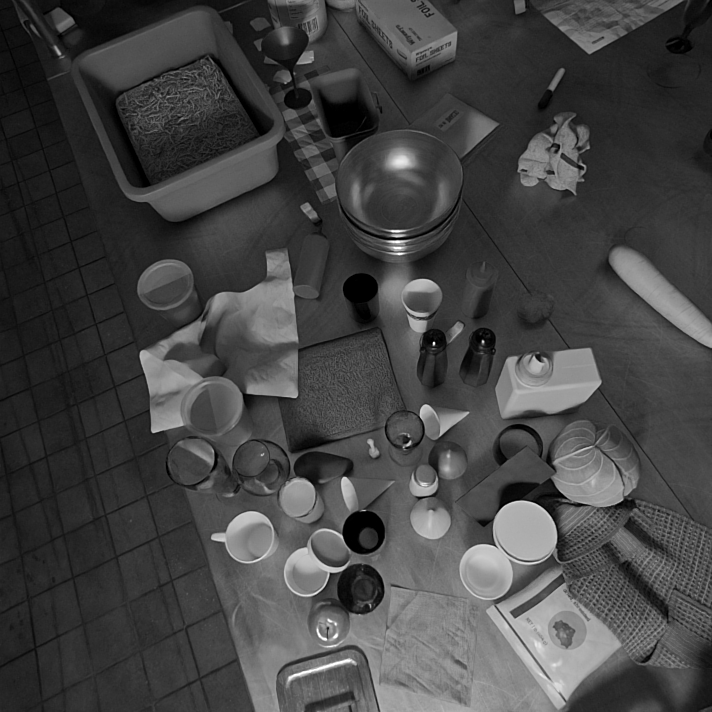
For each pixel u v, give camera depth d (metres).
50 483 2.143
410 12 1.515
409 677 0.968
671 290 1.148
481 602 1.007
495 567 1.015
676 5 1.534
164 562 1.981
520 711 0.937
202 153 1.400
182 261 1.377
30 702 1.855
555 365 0.997
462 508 1.048
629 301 1.209
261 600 1.047
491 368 1.181
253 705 0.982
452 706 0.949
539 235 1.299
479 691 0.954
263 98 1.321
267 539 1.083
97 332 2.392
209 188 1.347
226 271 1.352
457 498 1.083
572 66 1.495
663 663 0.937
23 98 3.028
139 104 1.494
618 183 1.332
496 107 1.467
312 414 1.158
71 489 2.125
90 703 1.832
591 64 1.491
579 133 1.292
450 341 1.202
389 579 1.038
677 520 1.025
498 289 1.254
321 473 1.071
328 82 1.393
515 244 1.296
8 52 3.183
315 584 1.042
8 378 2.347
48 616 1.951
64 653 1.899
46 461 2.181
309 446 1.140
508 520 0.962
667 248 1.250
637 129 1.390
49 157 2.836
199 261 1.372
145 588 1.952
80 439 2.203
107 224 1.448
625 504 1.044
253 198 1.433
